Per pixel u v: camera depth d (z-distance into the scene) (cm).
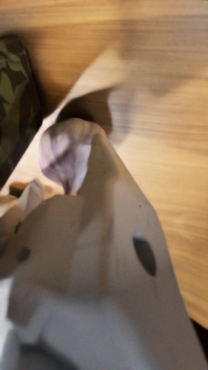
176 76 11.7
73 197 6.0
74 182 11.5
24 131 12.5
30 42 15.1
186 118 12.1
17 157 11.3
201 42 10.7
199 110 11.6
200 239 13.9
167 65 11.8
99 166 7.9
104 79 13.7
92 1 12.6
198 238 13.9
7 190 21.5
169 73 11.9
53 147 12.6
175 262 15.5
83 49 13.7
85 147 12.0
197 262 14.6
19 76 13.1
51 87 15.4
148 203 6.0
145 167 14.2
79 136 12.3
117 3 12.0
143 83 12.7
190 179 12.9
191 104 11.7
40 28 14.5
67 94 15.1
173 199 13.9
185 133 12.3
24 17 14.7
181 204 13.7
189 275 15.3
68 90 15.0
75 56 14.0
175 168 13.2
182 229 14.3
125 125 13.9
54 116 16.1
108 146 9.6
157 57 11.9
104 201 5.1
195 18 10.5
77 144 12.0
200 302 15.6
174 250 15.2
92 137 11.8
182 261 15.2
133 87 13.0
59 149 12.3
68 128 12.8
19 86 12.9
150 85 12.5
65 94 15.1
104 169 7.4
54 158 12.2
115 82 13.4
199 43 10.7
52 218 5.4
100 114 14.5
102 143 9.8
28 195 11.5
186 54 11.2
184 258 15.0
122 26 12.3
